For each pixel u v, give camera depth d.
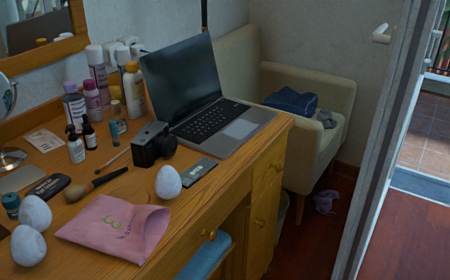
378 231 1.841
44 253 0.689
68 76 1.182
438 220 1.909
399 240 1.794
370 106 1.956
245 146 1.054
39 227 0.738
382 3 1.692
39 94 1.113
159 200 0.862
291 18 1.946
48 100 1.147
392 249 1.748
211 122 1.137
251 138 1.090
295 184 1.701
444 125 2.721
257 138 1.090
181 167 0.968
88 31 1.194
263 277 1.608
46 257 0.723
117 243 0.724
